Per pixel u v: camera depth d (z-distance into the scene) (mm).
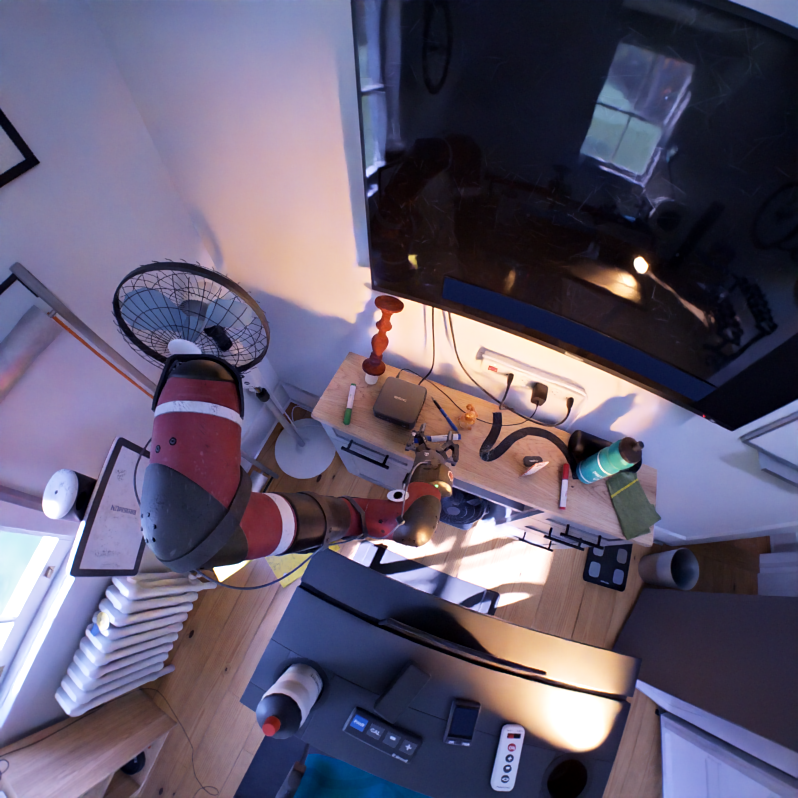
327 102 377
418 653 423
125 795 602
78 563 312
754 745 432
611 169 266
